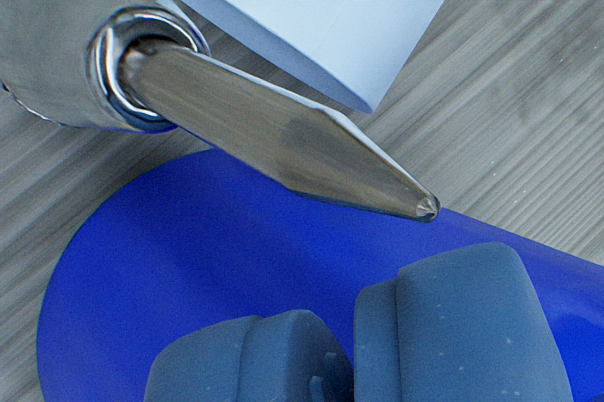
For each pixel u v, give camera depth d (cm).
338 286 11.5
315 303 11.3
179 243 14.0
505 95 21.3
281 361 6.5
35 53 6.3
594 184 23.7
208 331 6.9
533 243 12.9
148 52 5.8
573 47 21.9
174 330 12.6
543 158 22.5
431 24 19.6
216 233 13.8
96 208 17.0
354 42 13.8
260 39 16.8
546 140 22.4
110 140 16.8
